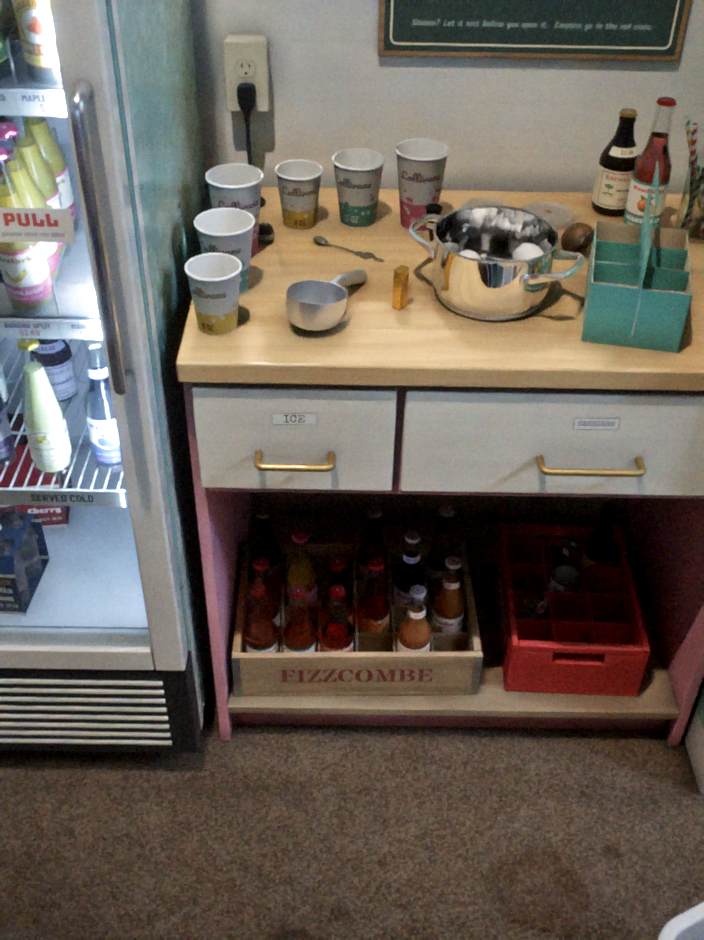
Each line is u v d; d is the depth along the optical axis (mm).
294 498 2371
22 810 1905
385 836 1876
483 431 1527
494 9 1731
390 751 2019
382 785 1959
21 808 1908
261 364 1446
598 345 1497
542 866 1836
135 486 1503
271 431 1529
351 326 1526
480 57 1782
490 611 2170
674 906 1782
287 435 1533
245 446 1547
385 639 2013
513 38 1760
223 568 1869
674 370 1450
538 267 1497
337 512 2398
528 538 2190
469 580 2078
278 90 1830
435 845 1864
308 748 2021
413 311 1563
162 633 1702
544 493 1628
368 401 1494
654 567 2151
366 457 1559
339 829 1886
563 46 1768
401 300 1556
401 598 2064
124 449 1460
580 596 2071
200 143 1829
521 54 1777
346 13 1748
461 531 2362
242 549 2138
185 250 1682
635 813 1922
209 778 1965
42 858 1832
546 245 1585
